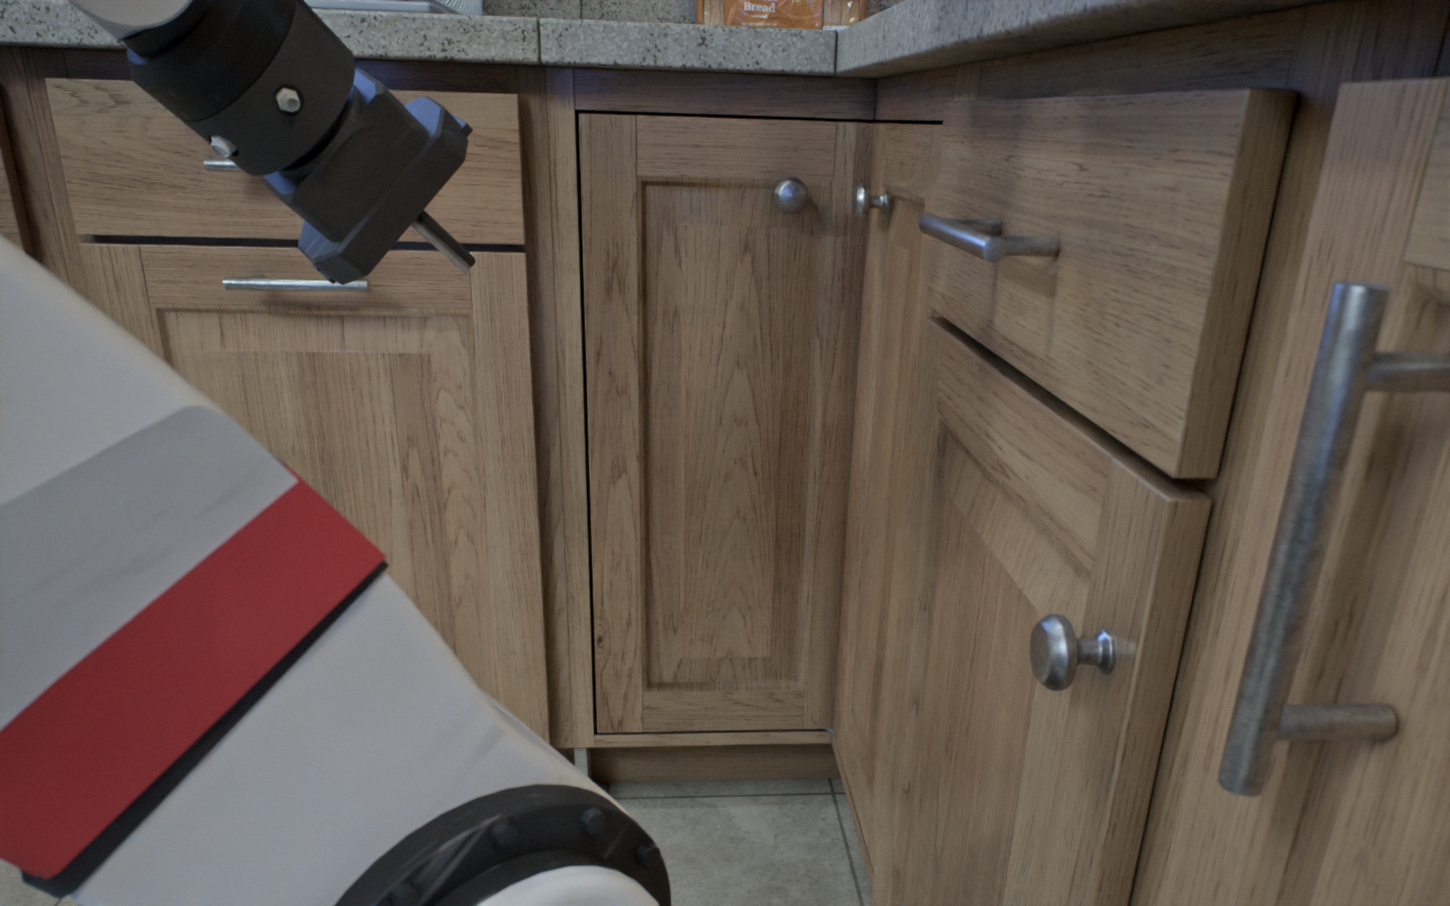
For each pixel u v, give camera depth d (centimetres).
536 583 120.4
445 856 32.0
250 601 26.2
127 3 45.5
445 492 115.7
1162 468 41.6
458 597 120.6
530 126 104.0
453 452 114.3
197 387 109.4
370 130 58.4
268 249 104.5
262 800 29.0
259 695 27.8
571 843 35.3
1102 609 47.3
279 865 30.0
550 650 126.1
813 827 135.3
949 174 71.9
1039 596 55.9
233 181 101.8
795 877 126.2
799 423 118.6
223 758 27.9
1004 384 60.7
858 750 117.9
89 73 99.2
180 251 103.9
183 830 27.8
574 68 102.4
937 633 75.8
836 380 116.4
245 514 25.4
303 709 29.0
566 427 115.9
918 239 90.6
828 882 125.6
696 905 121.2
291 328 108.1
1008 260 59.8
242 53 50.9
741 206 109.1
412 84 101.8
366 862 31.9
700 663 128.8
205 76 50.8
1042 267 54.5
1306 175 35.7
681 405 116.1
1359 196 29.9
